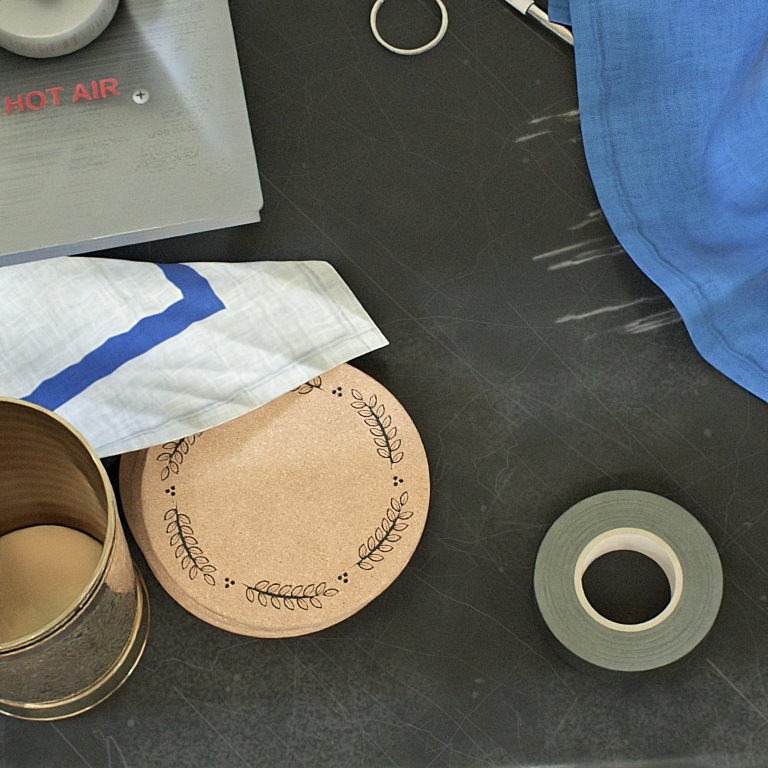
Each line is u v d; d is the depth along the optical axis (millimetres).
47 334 811
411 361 828
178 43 773
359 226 847
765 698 781
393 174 854
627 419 818
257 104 866
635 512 786
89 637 714
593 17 866
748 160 817
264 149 860
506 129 859
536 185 851
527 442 816
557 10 869
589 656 769
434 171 854
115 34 775
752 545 800
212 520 788
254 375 804
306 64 872
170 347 810
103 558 680
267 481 793
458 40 873
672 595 788
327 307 820
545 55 870
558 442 816
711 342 820
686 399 820
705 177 844
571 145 856
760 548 800
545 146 856
